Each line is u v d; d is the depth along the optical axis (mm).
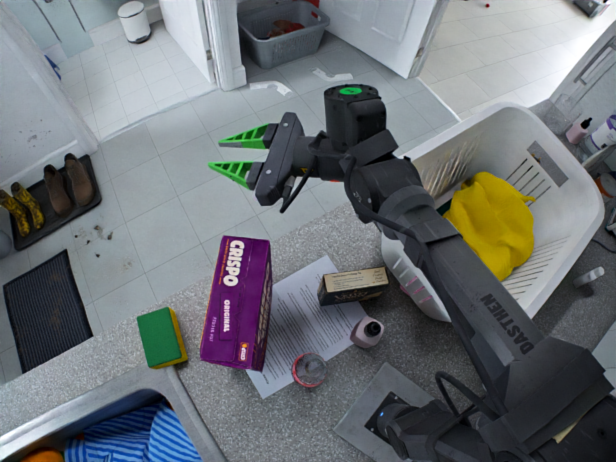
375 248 673
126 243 1563
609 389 162
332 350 586
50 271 1452
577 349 181
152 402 659
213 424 517
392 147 328
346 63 2202
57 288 1425
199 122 1895
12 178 1501
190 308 596
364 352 589
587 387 161
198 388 540
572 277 680
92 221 1593
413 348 597
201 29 1649
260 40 1848
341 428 522
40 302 1385
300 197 1739
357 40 2220
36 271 1441
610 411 156
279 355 575
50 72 1249
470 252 251
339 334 598
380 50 2149
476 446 269
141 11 2004
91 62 2094
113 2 1988
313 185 1774
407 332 608
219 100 1975
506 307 212
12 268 1440
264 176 387
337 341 593
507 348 190
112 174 1714
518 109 607
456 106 2128
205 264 1557
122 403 544
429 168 586
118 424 610
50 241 1525
